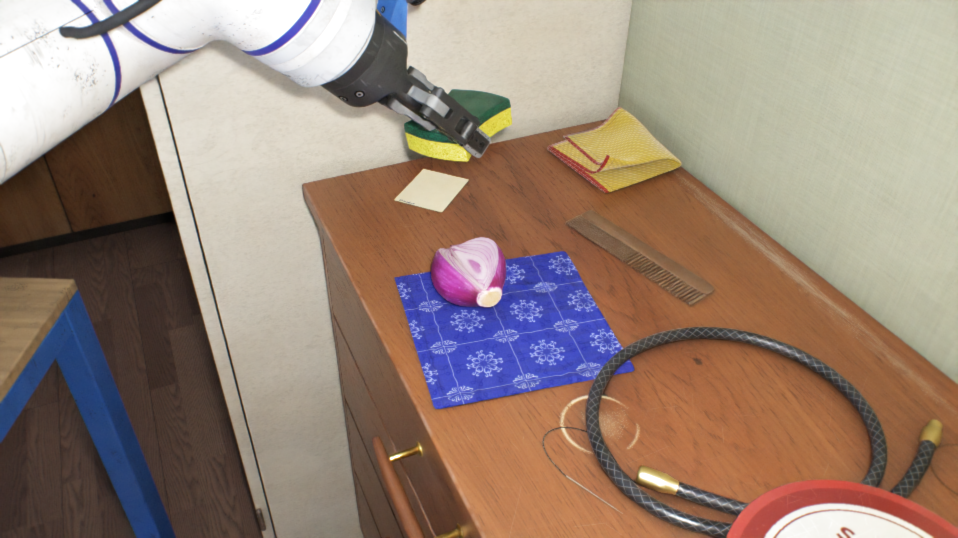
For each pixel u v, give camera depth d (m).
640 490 0.565
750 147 0.857
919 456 0.591
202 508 1.553
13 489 1.583
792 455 0.606
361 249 0.810
